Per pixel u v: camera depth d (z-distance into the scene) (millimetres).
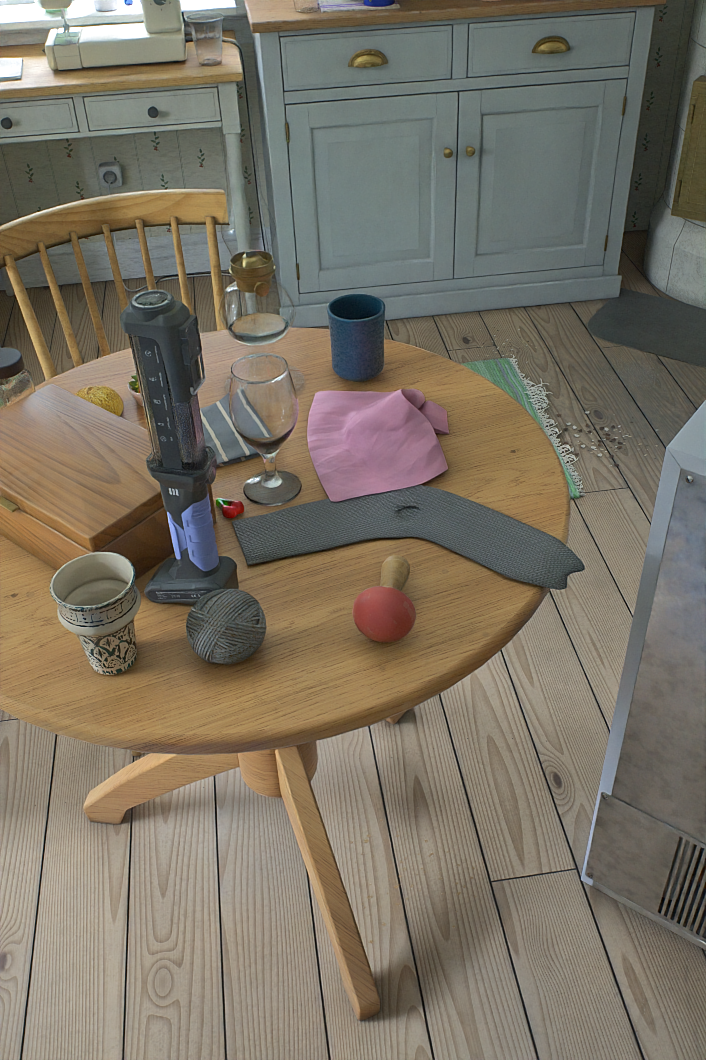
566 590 2150
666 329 2996
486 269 3048
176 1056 1435
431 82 2682
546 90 2738
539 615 2095
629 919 1574
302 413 1356
